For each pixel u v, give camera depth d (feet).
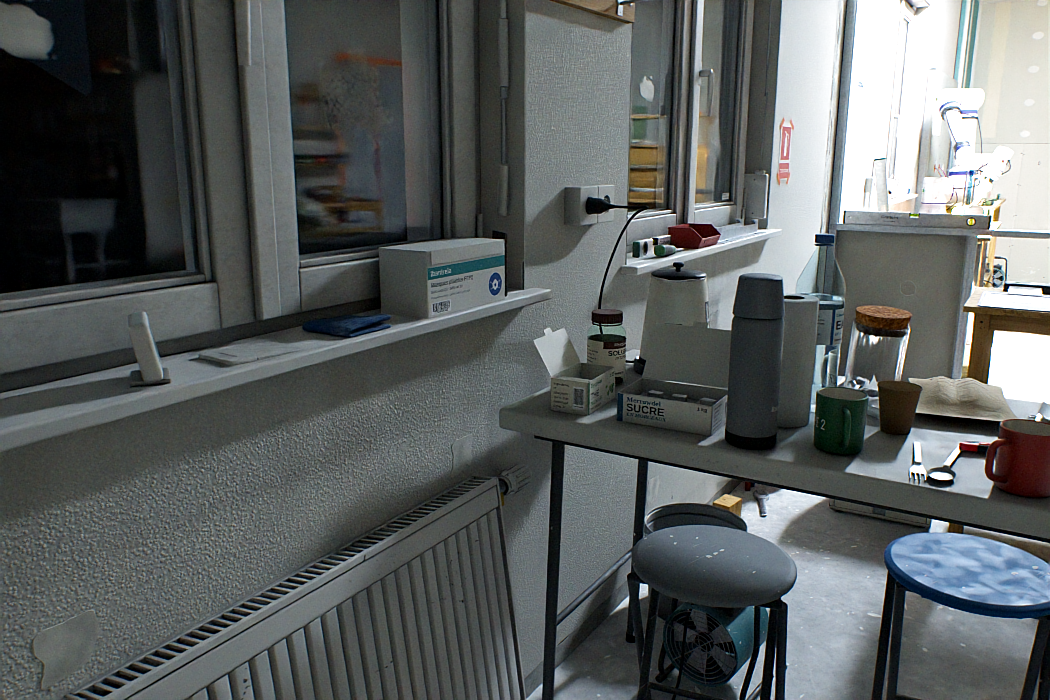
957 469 4.230
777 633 5.130
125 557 3.307
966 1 23.304
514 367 5.605
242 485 3.762
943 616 7.449
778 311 4.351
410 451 4.763
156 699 3.255
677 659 6.408
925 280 12.423
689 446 4.603
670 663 6.756
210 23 3.650
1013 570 5.204
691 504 7.867
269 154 3.940
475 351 5.194
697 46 8.182
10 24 3.037
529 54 5.308
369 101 4.634
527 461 5.902
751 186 10.068
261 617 3.678
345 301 4.560
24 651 3.008
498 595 5.221
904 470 4.216
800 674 6.615
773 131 9.901
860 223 12.632
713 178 10.212
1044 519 3.752
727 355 5.097
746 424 4.477
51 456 3.006
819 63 11.276
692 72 8.207
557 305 5.999
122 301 3.457
